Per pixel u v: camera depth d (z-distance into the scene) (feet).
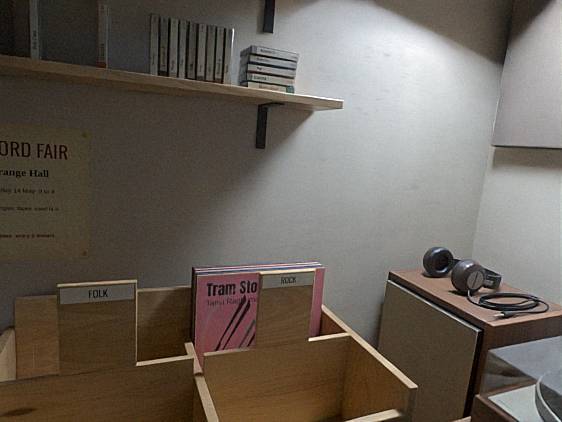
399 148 3.507
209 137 2.819
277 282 2.431
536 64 3.363
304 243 3.306
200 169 2.838
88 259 2.652
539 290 3.478
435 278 3.531
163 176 2.744
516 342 2.751
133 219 2.719
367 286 3.670
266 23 2.801
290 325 2.533
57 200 2.504
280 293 2.456
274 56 2.552
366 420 2.121
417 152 3.597
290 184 3.148
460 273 3.114
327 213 3.339
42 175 2.443
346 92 3.187
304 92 3.042
